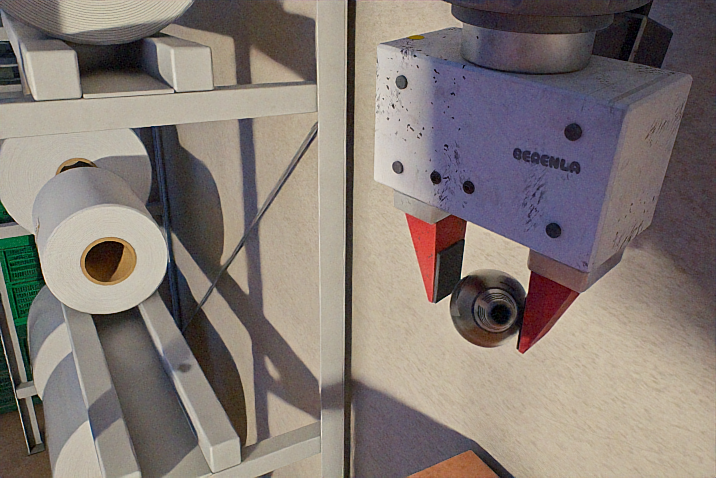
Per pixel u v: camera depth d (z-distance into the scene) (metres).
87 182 1.098
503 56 0.230
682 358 0.382
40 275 1.816
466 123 0.250
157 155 1.640
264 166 0.980
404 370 0.696
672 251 0.375
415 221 0.314
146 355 0.995
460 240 0.326
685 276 0.371
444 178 0.269
